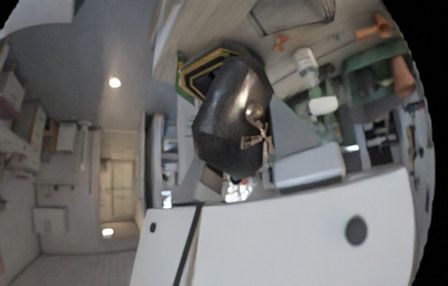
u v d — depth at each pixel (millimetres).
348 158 376
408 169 911
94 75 1253
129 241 2617
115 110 2050
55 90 1207
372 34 112
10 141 672
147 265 74
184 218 68
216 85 70
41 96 1166
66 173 2106
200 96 130
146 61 1265
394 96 422
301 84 484
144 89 1701
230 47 78
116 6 646
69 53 854
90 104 1738
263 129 75
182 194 90
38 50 602
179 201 91
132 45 1040
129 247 2598
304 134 50
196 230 59
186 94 384
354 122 965
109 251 2373
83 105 1710
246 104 66
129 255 2370
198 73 102
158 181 2217
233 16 258
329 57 312
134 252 2525
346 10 132
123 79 1447
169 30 315
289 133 56
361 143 2383
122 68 1282
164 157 4095
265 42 324
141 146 2178
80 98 1542
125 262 2082
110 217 5138
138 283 74
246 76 64
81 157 2094
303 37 277
